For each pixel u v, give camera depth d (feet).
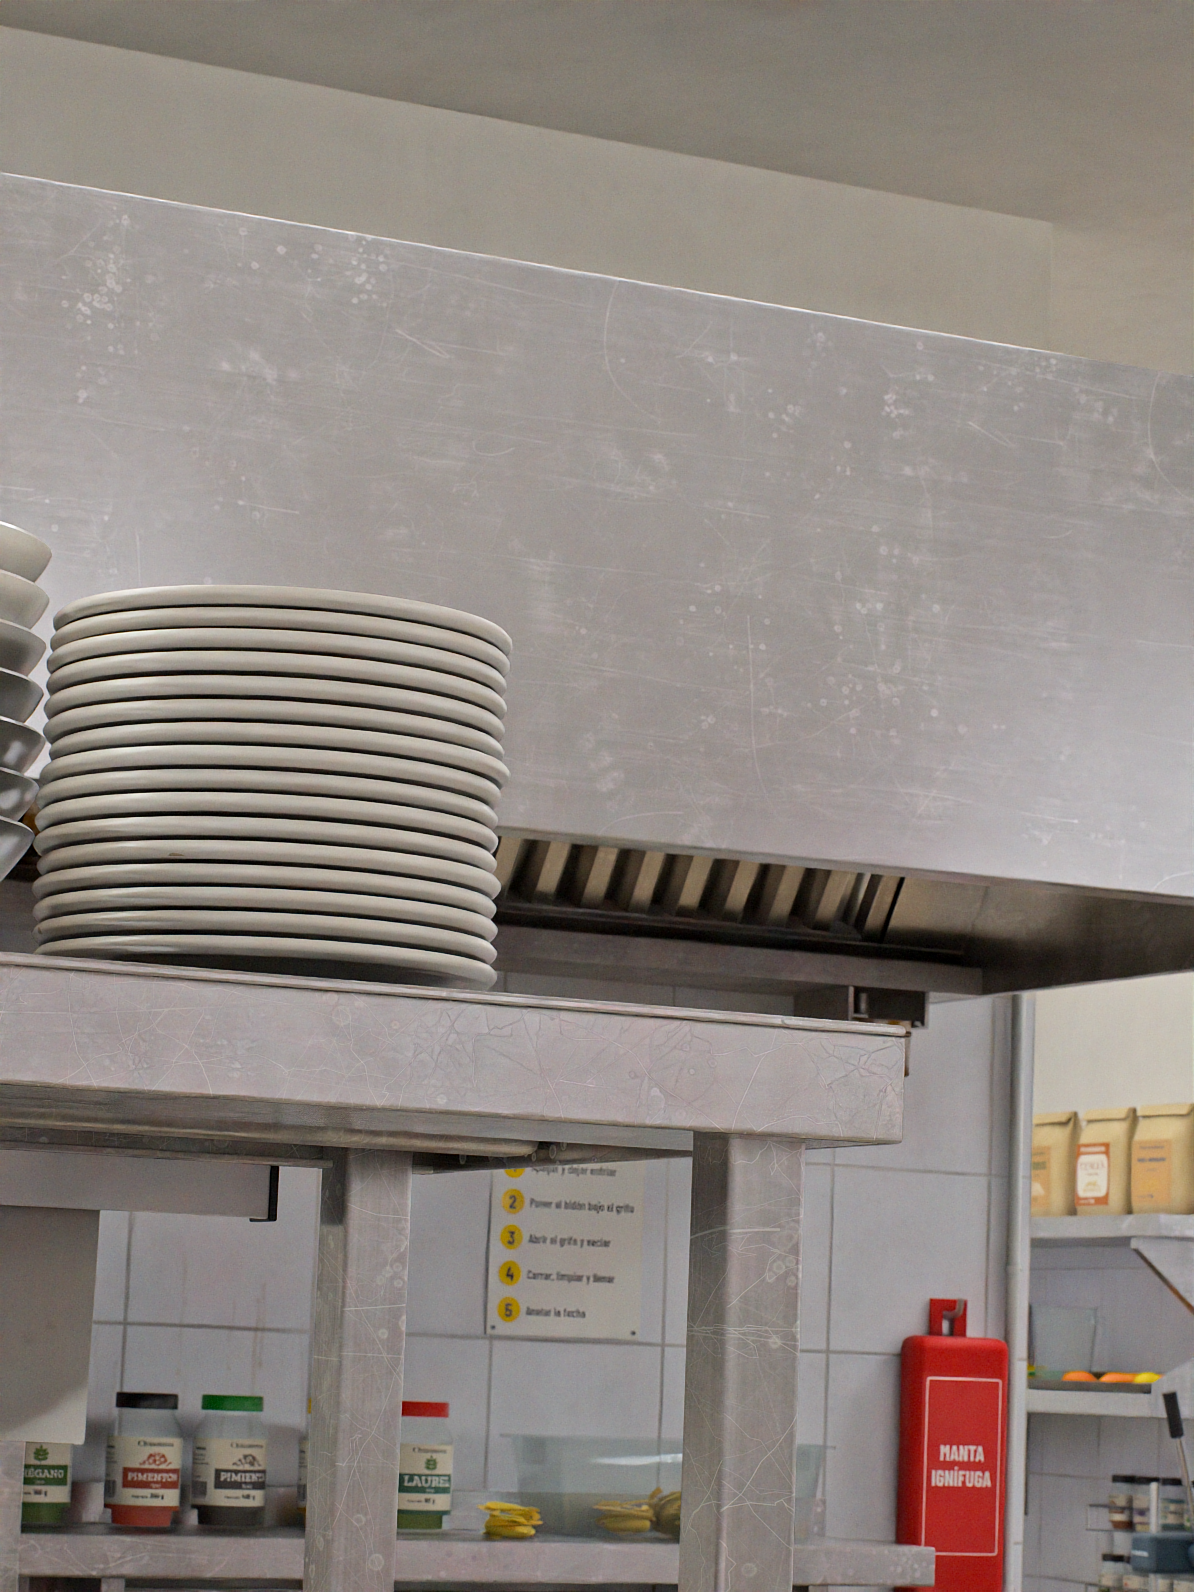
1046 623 10.917
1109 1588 24.801
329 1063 4.118
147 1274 13.147
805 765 10.527
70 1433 5.316
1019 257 15.141
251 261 9.971
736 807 10.420
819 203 14.768
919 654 10.723
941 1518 14.226
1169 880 11.006
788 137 14.288
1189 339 16.831
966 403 10.878
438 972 4.424
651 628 10.365
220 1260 13.266
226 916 4.316
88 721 4.439
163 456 9.808
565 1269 13.812
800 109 13.967
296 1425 13.322
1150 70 13.414
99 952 4.376
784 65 13.504
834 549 10.640
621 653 10.318
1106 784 10.947
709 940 13.770
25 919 12.721
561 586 10.261
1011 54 13.305
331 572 9.976
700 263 14.512
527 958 13.352
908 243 14.924
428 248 10.196
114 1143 5.353
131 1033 4.025
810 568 10.600
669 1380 13.961
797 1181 4.461
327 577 9.970
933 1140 14.547
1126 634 11.031
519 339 10.285
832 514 10.649
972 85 13.639
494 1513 12.886
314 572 9.955
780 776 10.490
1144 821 10.990
